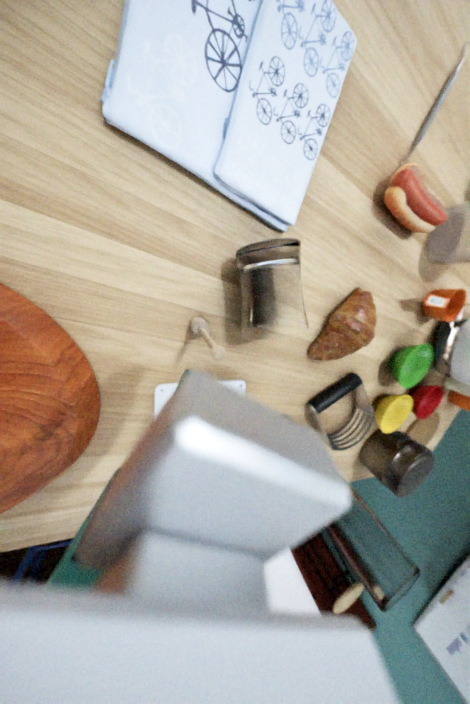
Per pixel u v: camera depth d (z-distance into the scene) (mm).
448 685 1285
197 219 202
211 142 178
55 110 145
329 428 423
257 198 201
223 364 271
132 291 202
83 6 135
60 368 180
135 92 149
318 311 303
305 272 271
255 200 201
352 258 293
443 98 252
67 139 152
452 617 1315
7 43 129
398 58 223
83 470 246
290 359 314
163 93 155
